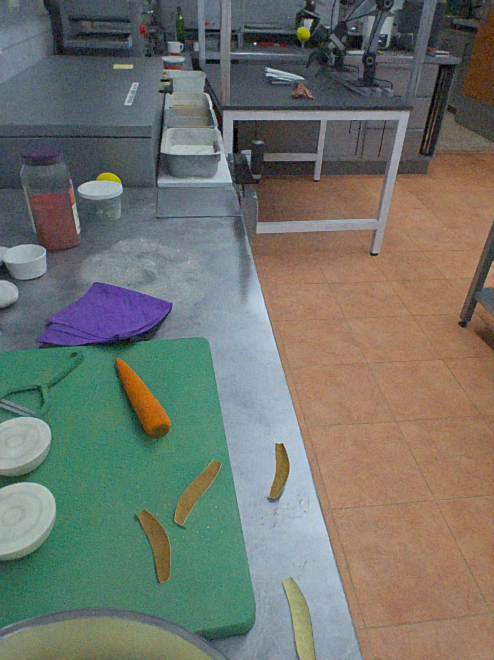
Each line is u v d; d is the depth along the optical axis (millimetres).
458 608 1275
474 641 1212
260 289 818
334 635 388
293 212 3428
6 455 461
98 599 387
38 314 737
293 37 3995
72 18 2262
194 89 1972
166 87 2261
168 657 296
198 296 793
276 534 457
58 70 1722
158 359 631
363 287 2611
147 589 394
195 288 813
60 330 693
